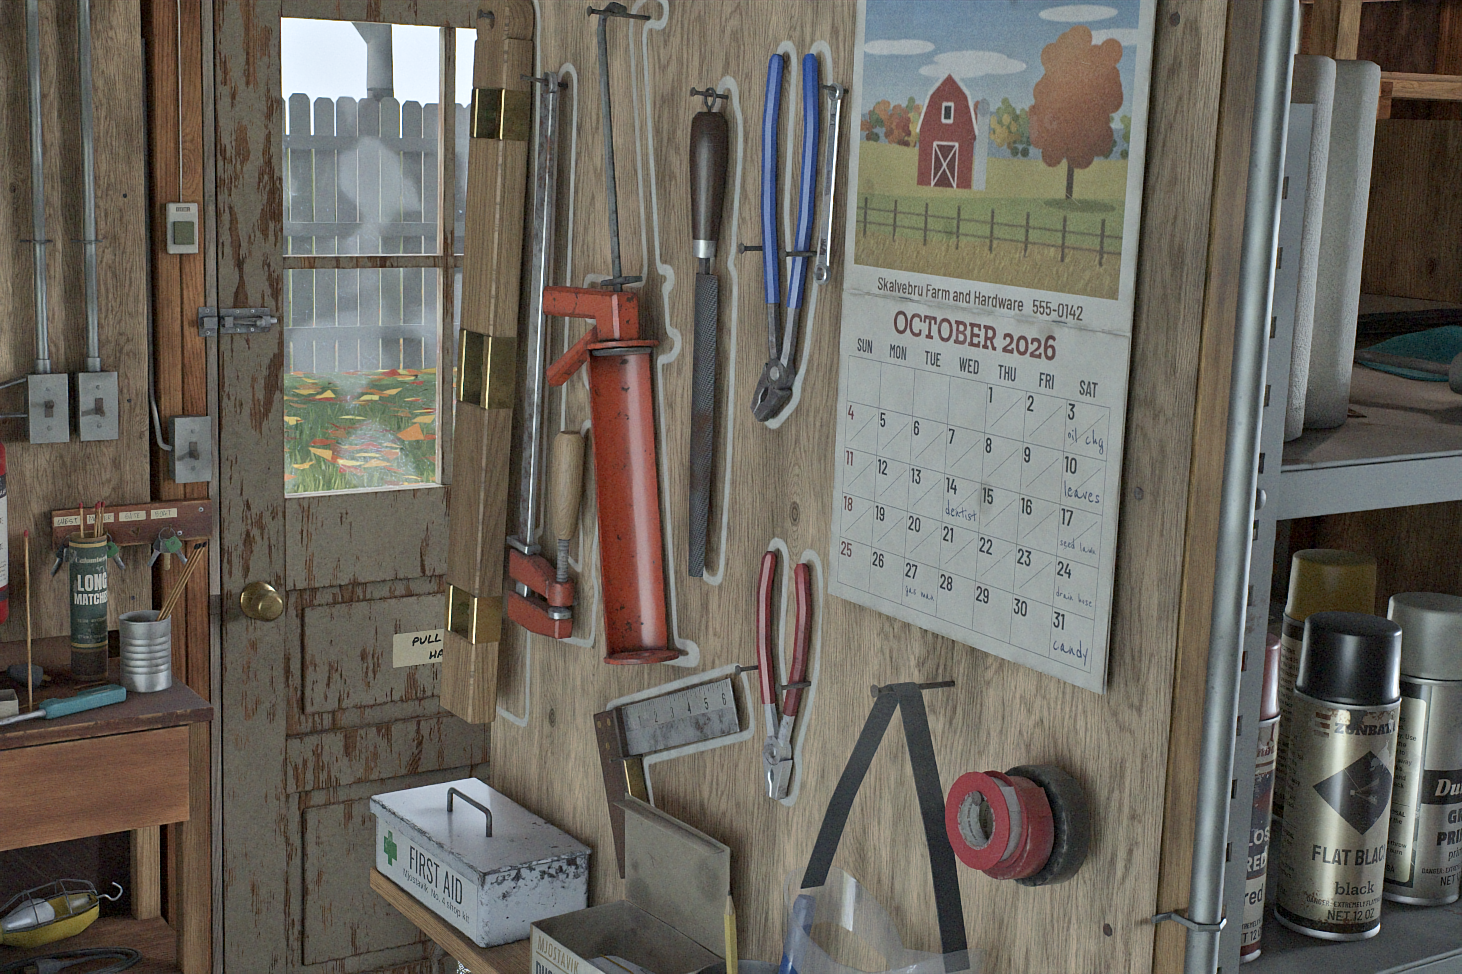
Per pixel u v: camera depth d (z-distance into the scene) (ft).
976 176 3.862
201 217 10.615
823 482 4.412
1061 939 3.858
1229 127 3.475
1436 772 4.488
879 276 4.139
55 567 10.361
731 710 4.734
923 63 3.973
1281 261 3.644
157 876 10.823
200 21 10.457
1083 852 3.691
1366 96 4.108
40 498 10.355
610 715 5.181
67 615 10.534
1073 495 3.693
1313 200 3.936
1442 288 6.997
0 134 9.948
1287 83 3.415
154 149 10.436
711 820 4.907
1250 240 3.467
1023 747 3.911
